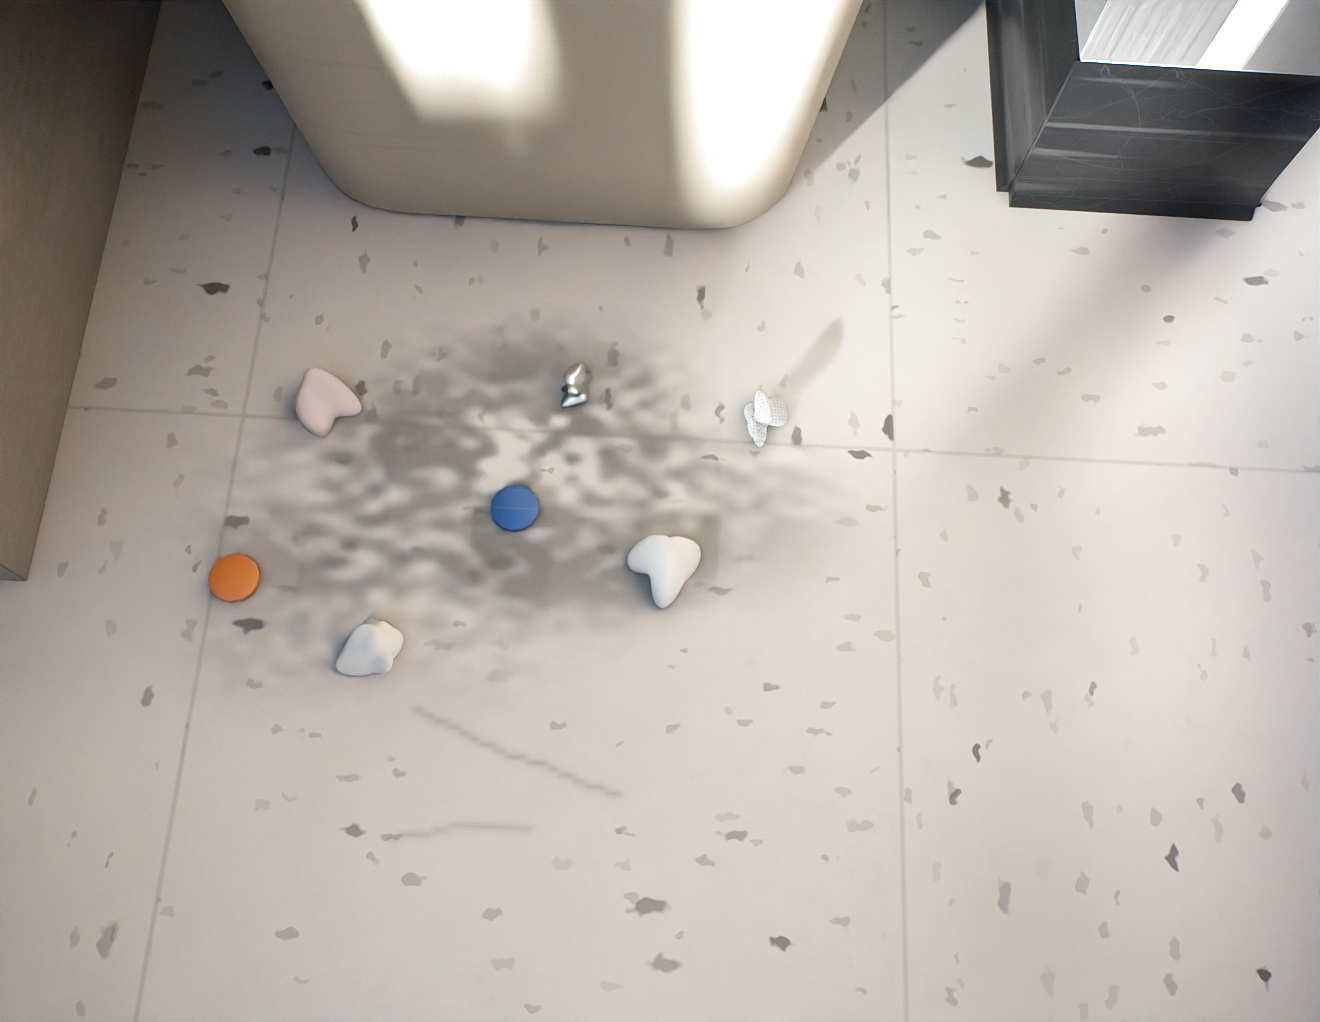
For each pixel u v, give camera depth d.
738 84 0.495
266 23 0.474
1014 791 0.528
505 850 0.510
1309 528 0.577
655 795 0.521
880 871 0.514
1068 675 0.547
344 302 0.595
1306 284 0.623
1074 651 0.551
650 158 0.551
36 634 0.533
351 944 0.495
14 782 0.511
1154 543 0.571
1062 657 0.550
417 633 0.540
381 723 0.526
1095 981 0.503
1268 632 0.558
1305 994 0.505
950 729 0.536
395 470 0.564
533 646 0.541
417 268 0.603
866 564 0.561
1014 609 0.557
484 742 0.525
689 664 0.541
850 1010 0.495
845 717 0.536
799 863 0.514
